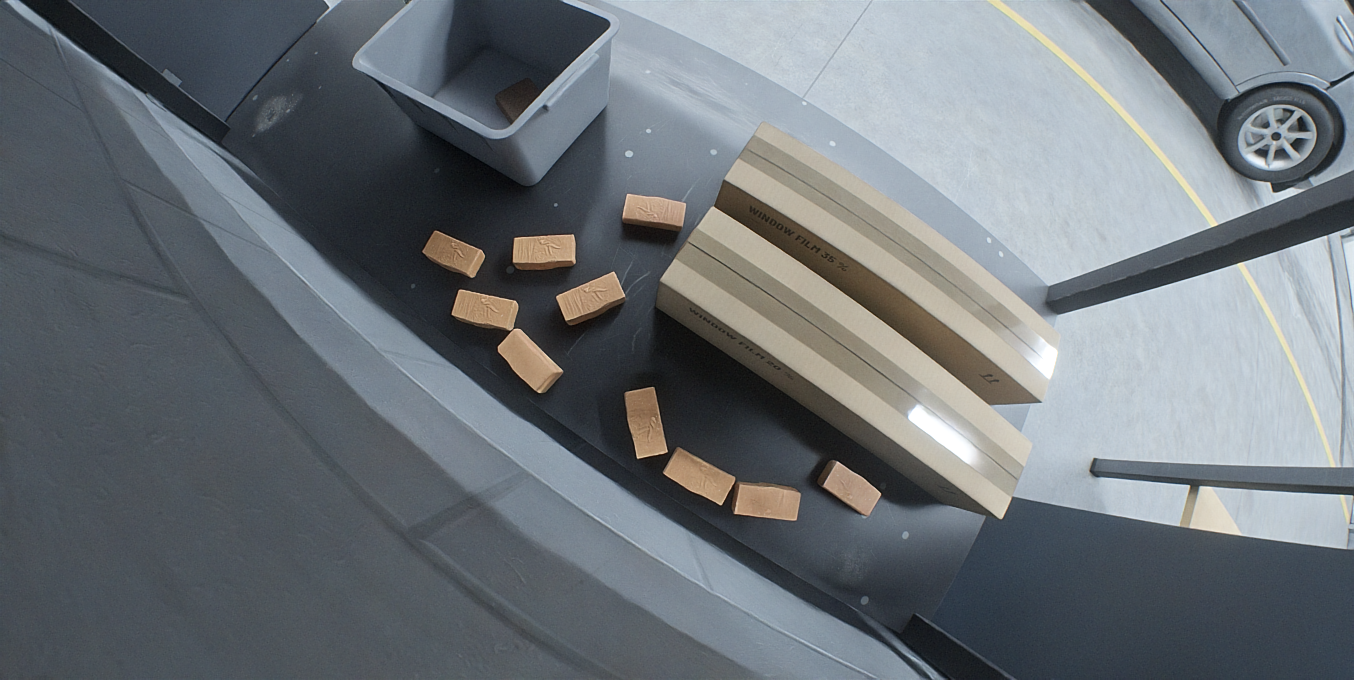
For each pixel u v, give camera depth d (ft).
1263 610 0.449
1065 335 2.662
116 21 1.196
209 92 2.110
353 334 1.162
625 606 0.723
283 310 0.877
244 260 0.938
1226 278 2.888
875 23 3.154
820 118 2.085
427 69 1.914
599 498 1.390
